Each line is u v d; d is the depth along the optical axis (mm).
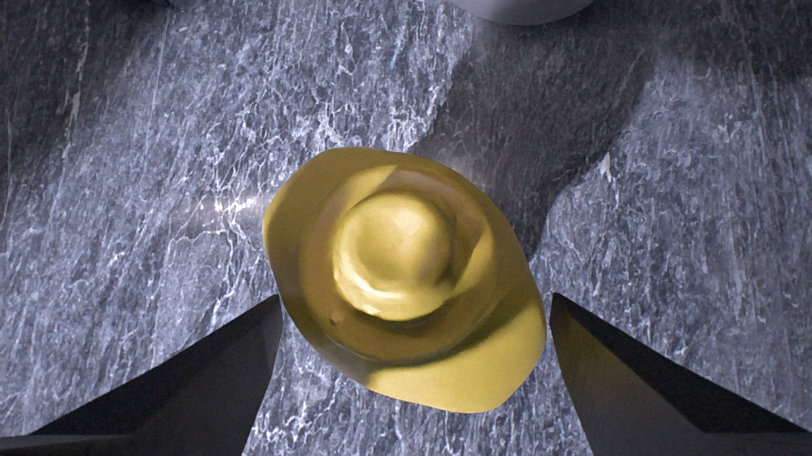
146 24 289
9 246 265
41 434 69
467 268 90
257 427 247
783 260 261
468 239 91
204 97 280
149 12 290
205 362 89
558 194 268
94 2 292
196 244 264
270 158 273
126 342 255
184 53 285
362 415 248
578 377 107
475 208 93
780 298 257
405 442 245
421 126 276
